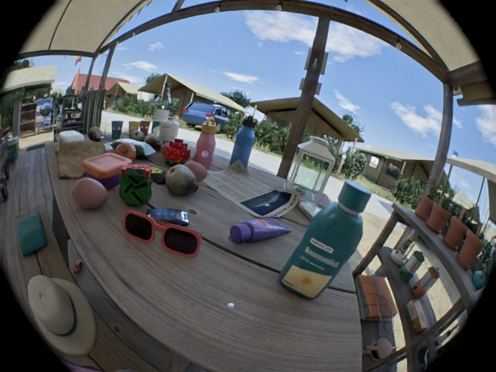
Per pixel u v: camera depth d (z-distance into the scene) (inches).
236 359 3.57
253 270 8.75
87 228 6.65
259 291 7.37
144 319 4.03
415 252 19.17
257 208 16.18
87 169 9.83
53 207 12.07
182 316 4.94
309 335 4.92
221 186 18.79
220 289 6.97
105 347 4.42
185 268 7.56
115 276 5.19
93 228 6.95
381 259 27.02
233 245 10.44
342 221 5.80
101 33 51.12
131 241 7.70
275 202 18.58
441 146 23.61
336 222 5.93
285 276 7.63
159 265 7.09
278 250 10.99
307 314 6.18
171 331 4.05
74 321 3.89
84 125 73.78
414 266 17.86
